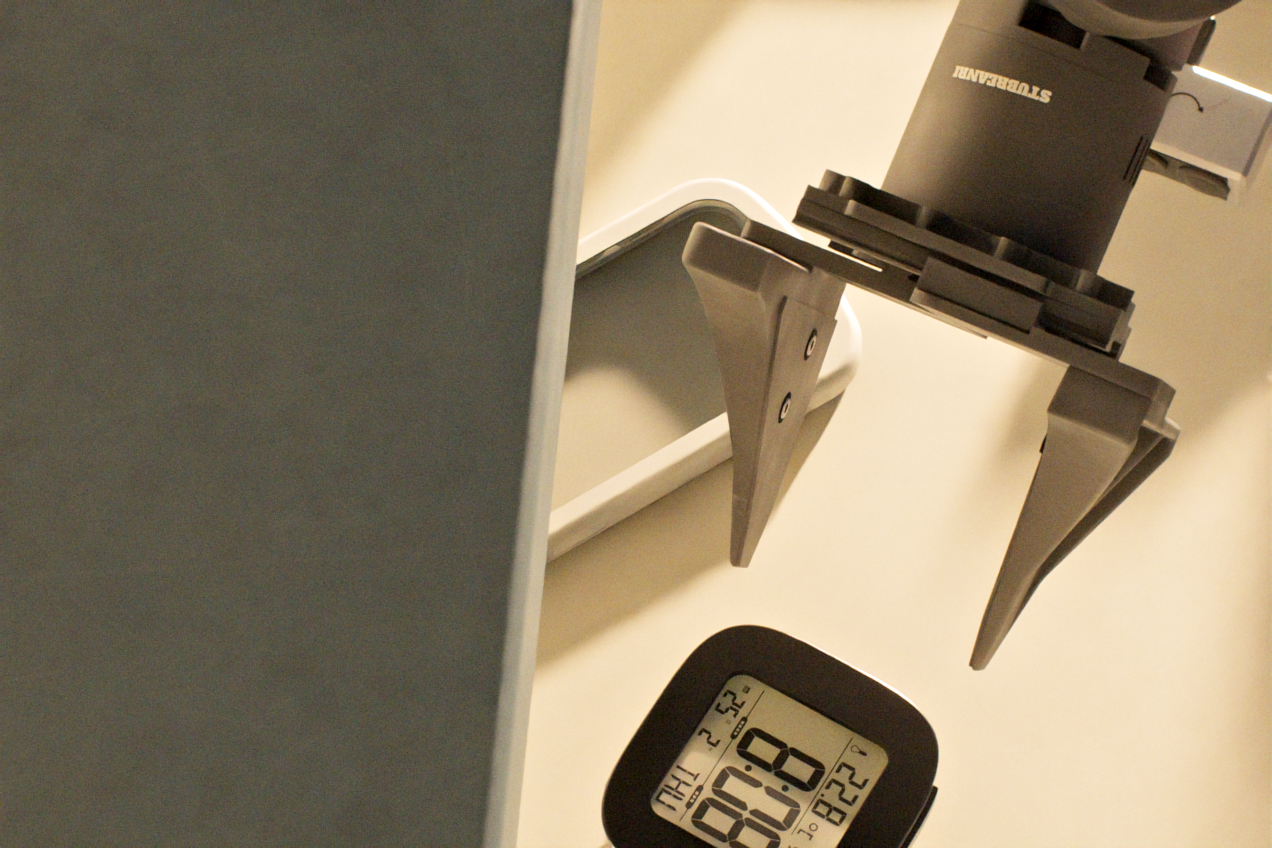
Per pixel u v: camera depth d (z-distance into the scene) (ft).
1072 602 3.071
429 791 1.425
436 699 1.446
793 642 2.948
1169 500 3.118
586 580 3.111
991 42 2.685
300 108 1.608
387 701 1.447
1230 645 3.040
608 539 3.131
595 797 3.000
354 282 1.556
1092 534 3.105
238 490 1.504
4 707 1.456
